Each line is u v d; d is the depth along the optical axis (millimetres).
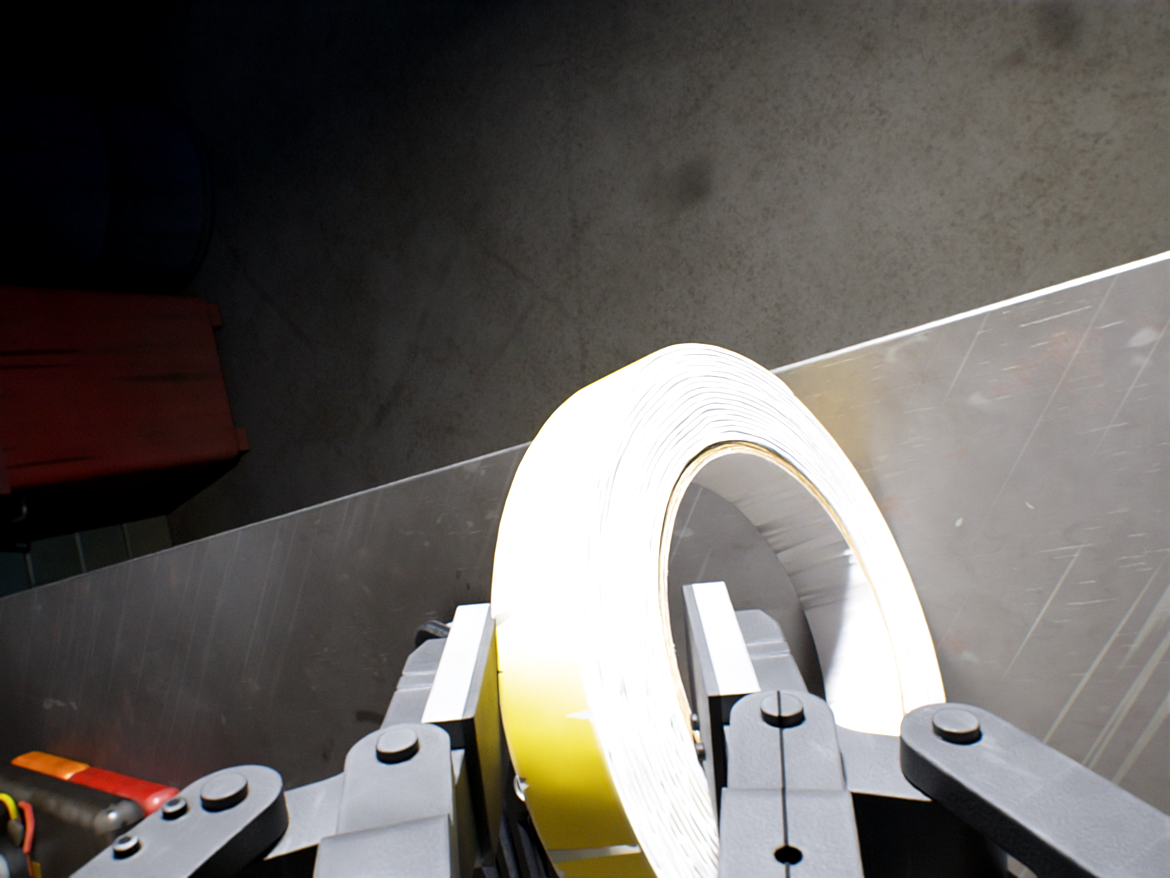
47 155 1689
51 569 1937
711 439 181
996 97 1049
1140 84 966
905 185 1115
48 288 1690
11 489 1572
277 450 1888
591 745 132
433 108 1556
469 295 1545
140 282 1948
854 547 211
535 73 1425
